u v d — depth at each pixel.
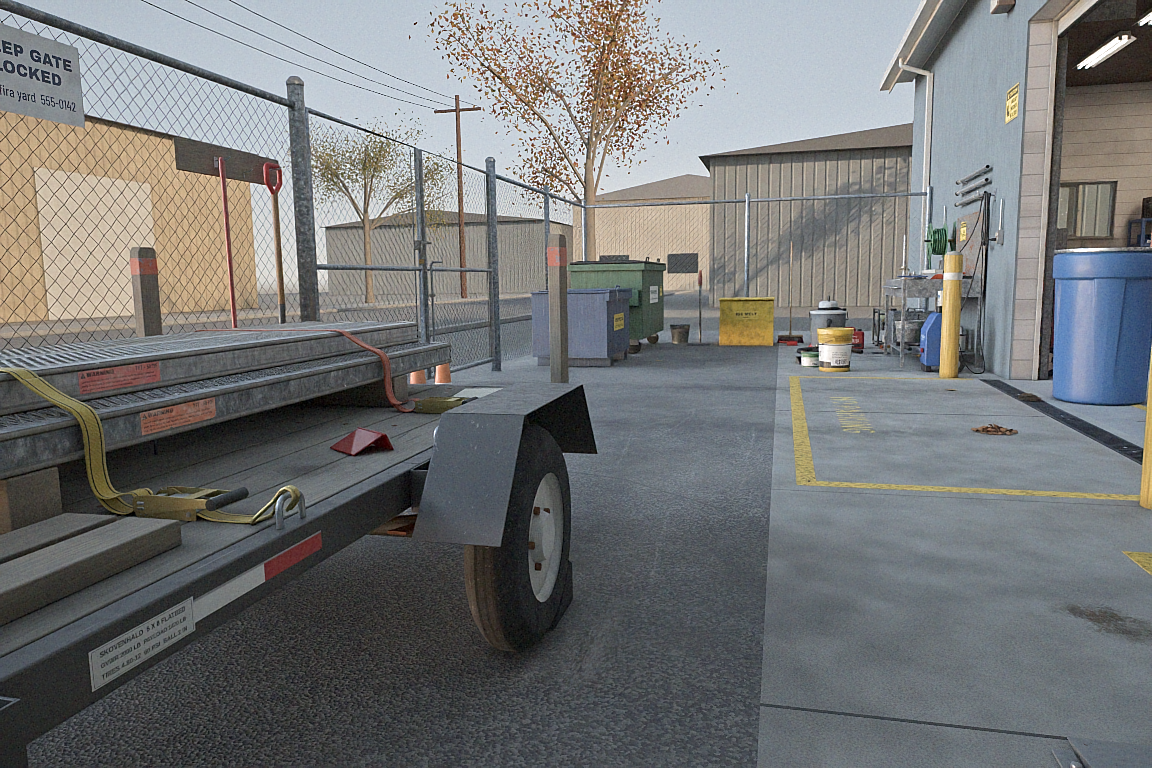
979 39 7.620
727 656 1.822
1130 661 1.769
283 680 1.745
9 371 1.343
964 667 1.754
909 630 1.941
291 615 2.087
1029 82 6.151
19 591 0.911
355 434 1.834
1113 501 3.000
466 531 1.493
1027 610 2.045
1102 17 6.045
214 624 1.063
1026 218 6.275
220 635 1.974
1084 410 4.977
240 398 1.727
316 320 4.619
